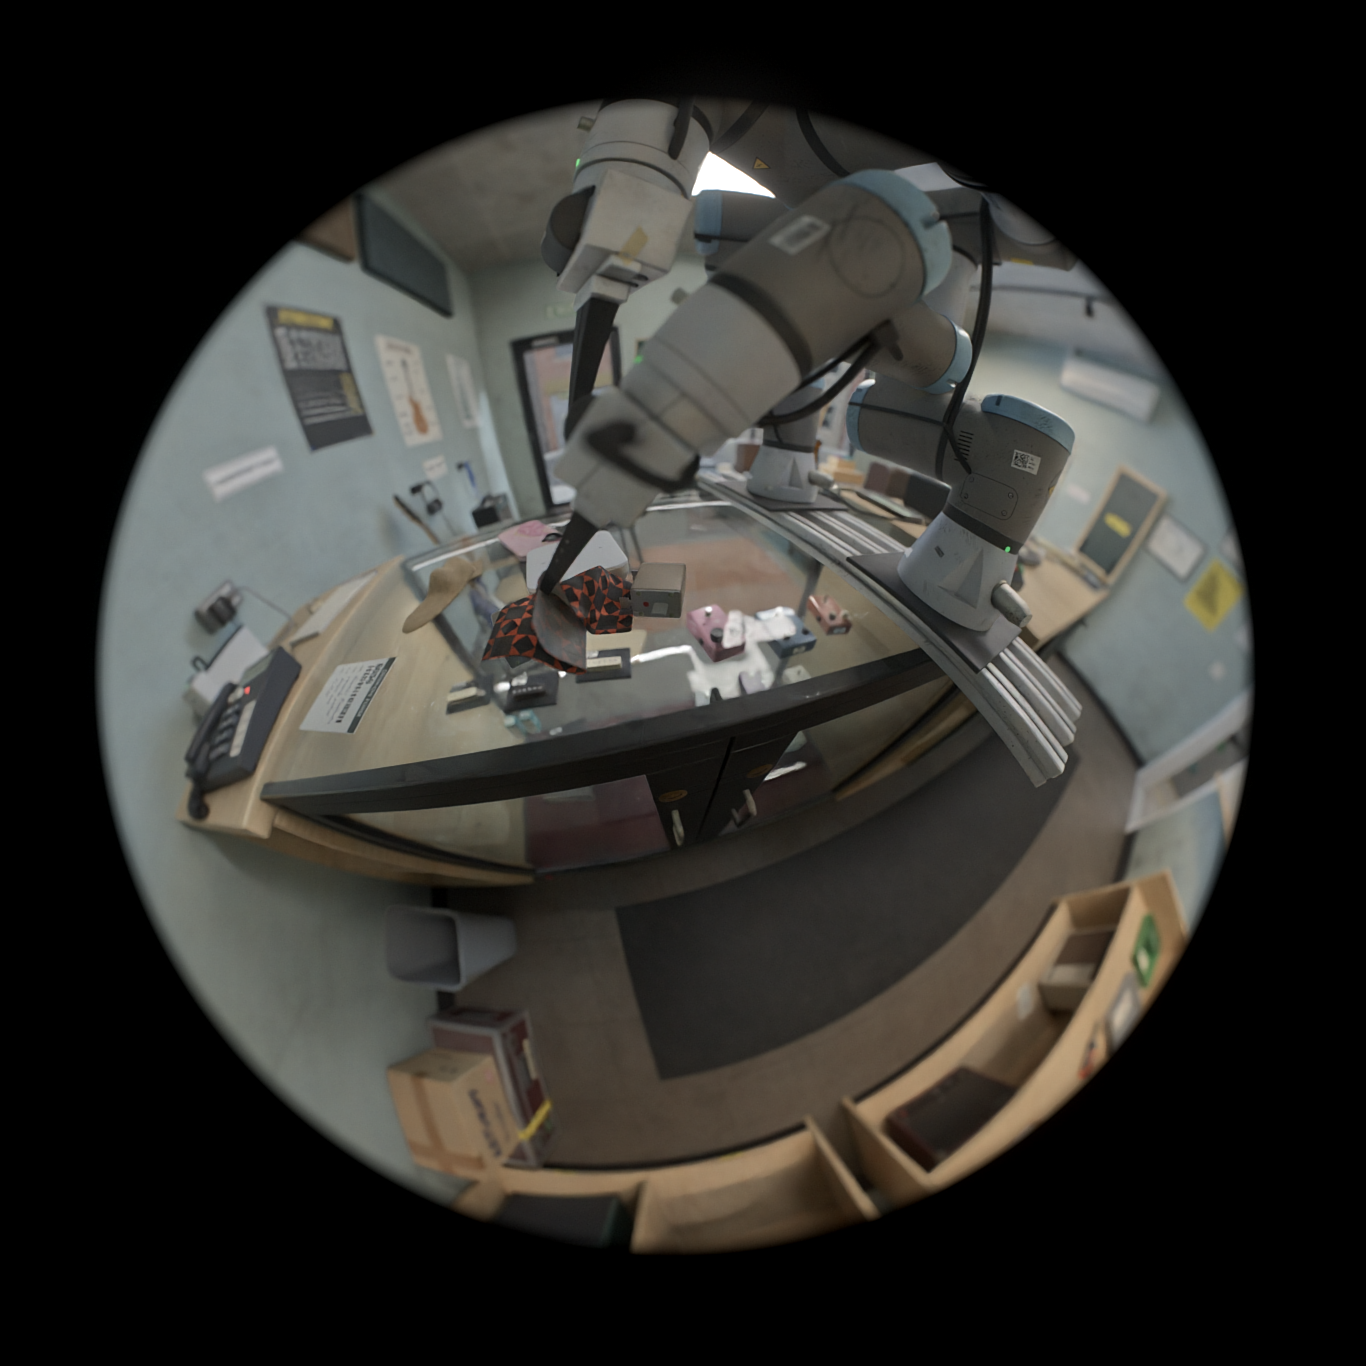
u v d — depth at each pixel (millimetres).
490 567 1493
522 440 2155
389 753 371
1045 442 71
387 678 402
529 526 416
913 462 186
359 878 421
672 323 63
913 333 71
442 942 543
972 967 439
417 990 381
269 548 281
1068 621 291
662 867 877
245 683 151
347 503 543
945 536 183
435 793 171
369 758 321
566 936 705
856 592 670
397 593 449
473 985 533
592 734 189
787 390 83
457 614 1354
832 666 844
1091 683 1119
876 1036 389
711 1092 343
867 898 733
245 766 110
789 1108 266
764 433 357
